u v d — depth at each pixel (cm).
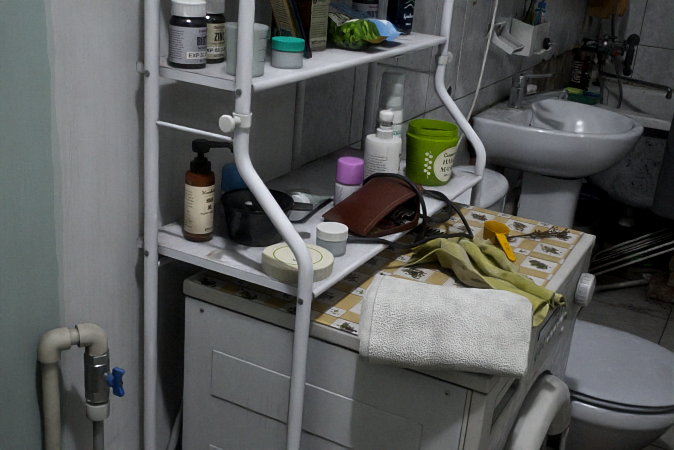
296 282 109.2
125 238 119.4
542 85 314.6
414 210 132.9
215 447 125.6
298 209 120.0
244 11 98.3
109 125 111.0
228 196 122.7
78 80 104.2
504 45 235.7
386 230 127.4
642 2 369.1
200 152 115.3
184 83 123.1
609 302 331.2
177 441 138.2
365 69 173.8
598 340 205.0
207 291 117.7
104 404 112.8
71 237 109.6
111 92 109.9
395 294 102.9
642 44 373.8
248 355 117.7
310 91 155.3
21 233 101.6
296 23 120.6
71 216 108.7
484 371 99.2
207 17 110.9
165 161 123.4
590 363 193.9
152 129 110.1
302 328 107.3
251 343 116.8
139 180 119.2
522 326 100.0
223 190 128.2
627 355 198.9
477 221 151.9
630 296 338.3
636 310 326.2
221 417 123.5
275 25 131.3
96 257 114.9
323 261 111.8
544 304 118.3
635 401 182.0
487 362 98.5
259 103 142.5
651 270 366.8
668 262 369.5
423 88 205.2
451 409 104.4
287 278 109.1
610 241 396.5
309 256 104.7
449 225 148.8
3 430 106.8
